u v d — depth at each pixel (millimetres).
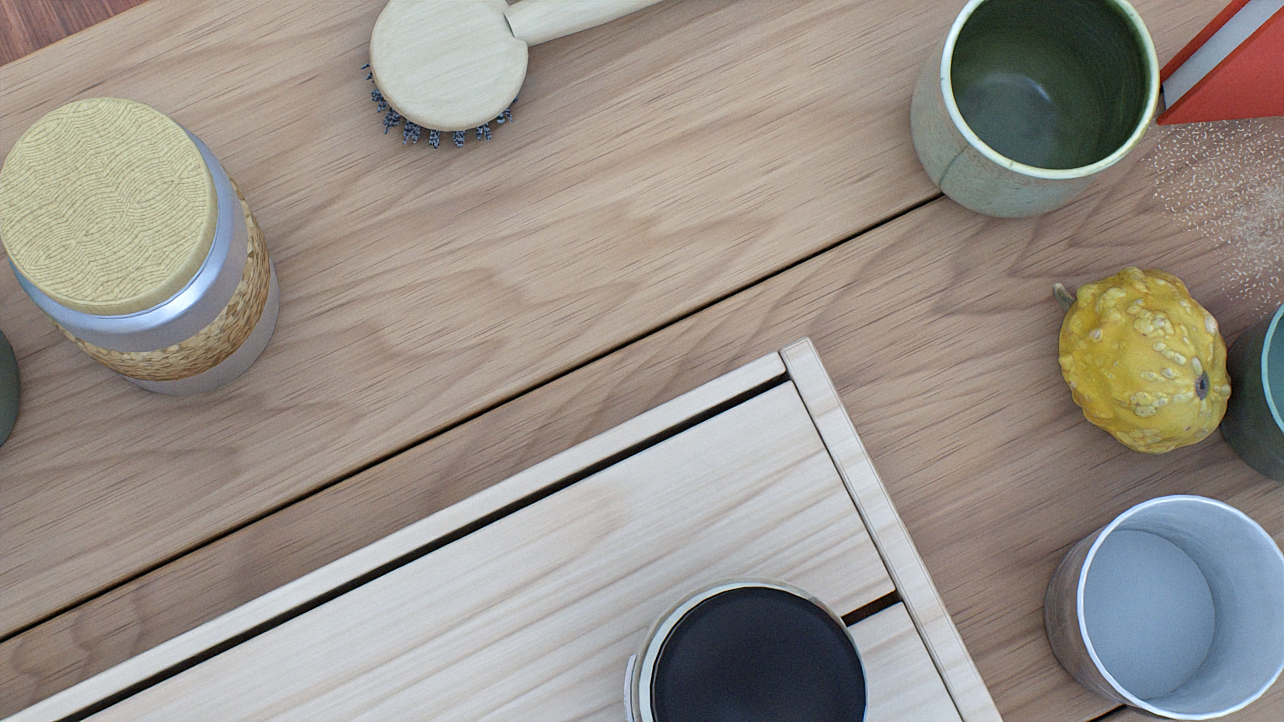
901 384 945
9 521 925
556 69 965
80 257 748
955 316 951
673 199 957
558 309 947
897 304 951
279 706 769
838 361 946
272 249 948
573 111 962
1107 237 959
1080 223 960
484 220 953
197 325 808
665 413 790
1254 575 883
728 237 954
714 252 953
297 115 959
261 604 774
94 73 960
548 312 947
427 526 780
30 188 752
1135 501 939
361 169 955
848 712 695
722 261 953
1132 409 883
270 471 932
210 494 929
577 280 949
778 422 791
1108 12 885
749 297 950
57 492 928
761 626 699
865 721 721
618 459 819
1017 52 956
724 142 962
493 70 925
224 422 935
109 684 768
